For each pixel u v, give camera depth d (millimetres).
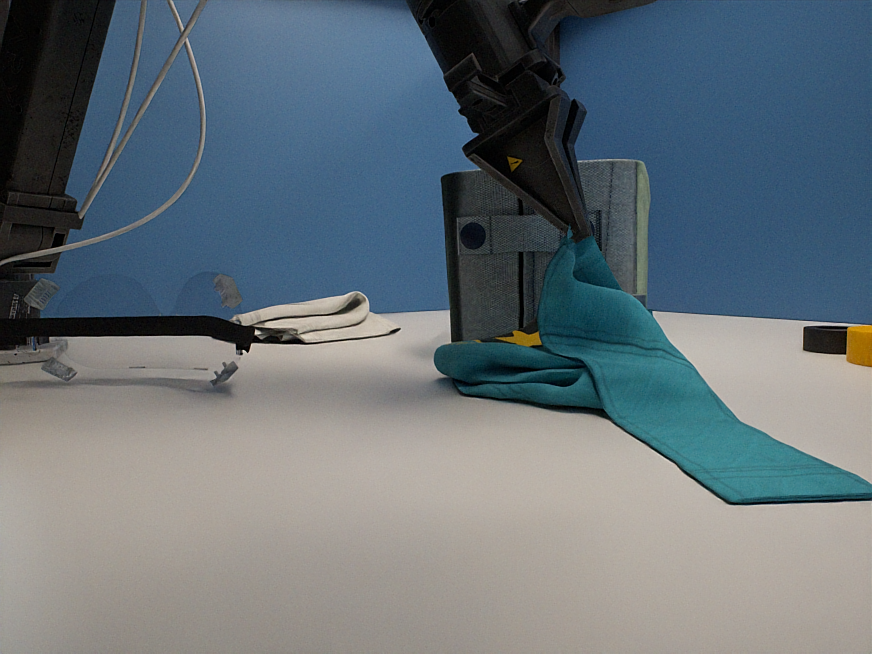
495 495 181
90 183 825
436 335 644
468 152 334
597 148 1021
